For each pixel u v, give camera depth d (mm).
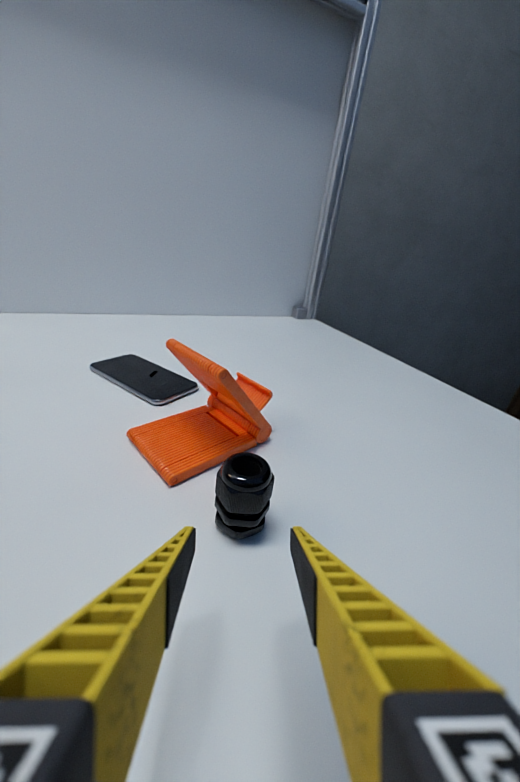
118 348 469
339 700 68
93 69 464
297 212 681
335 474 269
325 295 1007
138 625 65
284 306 777
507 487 280
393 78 784
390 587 184
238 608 164
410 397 432
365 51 569
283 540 204
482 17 795
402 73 786
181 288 660
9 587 161
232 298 714
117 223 563
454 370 1463
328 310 1039
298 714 130
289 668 144
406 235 1015
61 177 505
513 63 881
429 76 813
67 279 573
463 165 973
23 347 433
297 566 117
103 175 524
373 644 64
